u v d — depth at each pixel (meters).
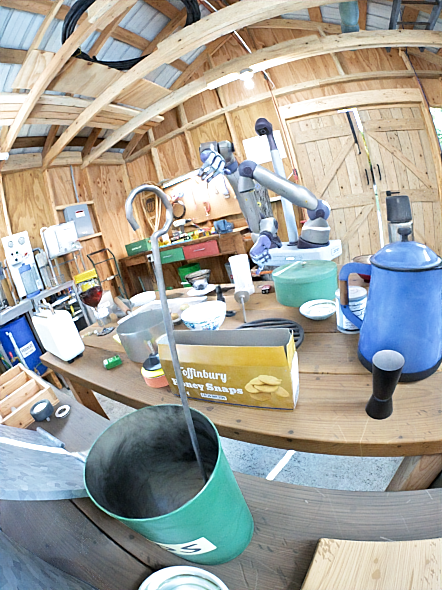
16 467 0.166
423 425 0.192
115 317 0.971
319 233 0.987
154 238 0.138
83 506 0.216
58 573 0.076
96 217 2.819
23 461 0.192
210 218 2.920
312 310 0.571
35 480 0.158
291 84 1.848
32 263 1.986
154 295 1.096
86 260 2.768
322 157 2.112
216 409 0.349
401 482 0.263
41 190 2.141
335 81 1.565
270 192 2.538
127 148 3.070
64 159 2.320
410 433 0.193
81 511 0.214
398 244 0.268
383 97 1.409
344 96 1.611
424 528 0.094
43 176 2.135
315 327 0.507
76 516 0.197
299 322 0.549
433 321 0.235
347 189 2.132
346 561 0.099
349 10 0.569
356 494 0.176
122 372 0.519
